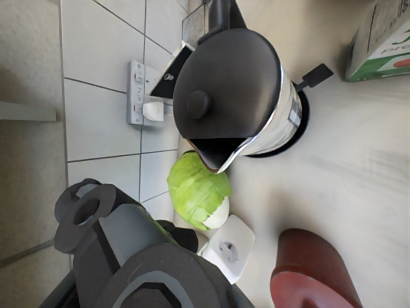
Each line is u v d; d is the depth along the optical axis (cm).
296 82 24.2
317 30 22.1
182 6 39.2
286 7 24.7
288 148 23.6
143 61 32.6
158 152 39.9
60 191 24.3
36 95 20.4
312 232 23.5
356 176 19.9
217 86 11.0
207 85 11.6
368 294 19.5
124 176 32.5
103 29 25.0
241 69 9.7
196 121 12.9
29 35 19.1
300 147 24.1
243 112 9.8
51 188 23.3
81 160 25.6
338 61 20.6
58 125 22.8
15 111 14.9
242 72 9.7
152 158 38.5
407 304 17.4
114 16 26.1
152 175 39.4
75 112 23.6
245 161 31.0
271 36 26.5
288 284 17.0
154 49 34.0
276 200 27.1
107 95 27.1
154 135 37.9
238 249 24.9
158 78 23.8
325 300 14.7
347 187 20.5
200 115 10.2
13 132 19.2
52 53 21.1
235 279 20.7
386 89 17.8
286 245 22.0
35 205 22.0
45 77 20.9
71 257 26.3
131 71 28.4
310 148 23.2
